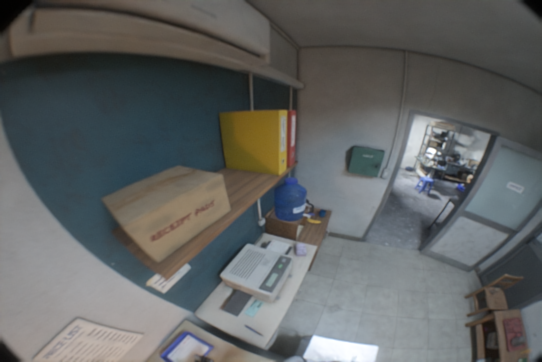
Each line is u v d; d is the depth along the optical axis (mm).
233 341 725
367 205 1802
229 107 695
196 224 362
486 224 1034
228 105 684
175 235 311
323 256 1949
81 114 209
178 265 285
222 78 579
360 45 887
